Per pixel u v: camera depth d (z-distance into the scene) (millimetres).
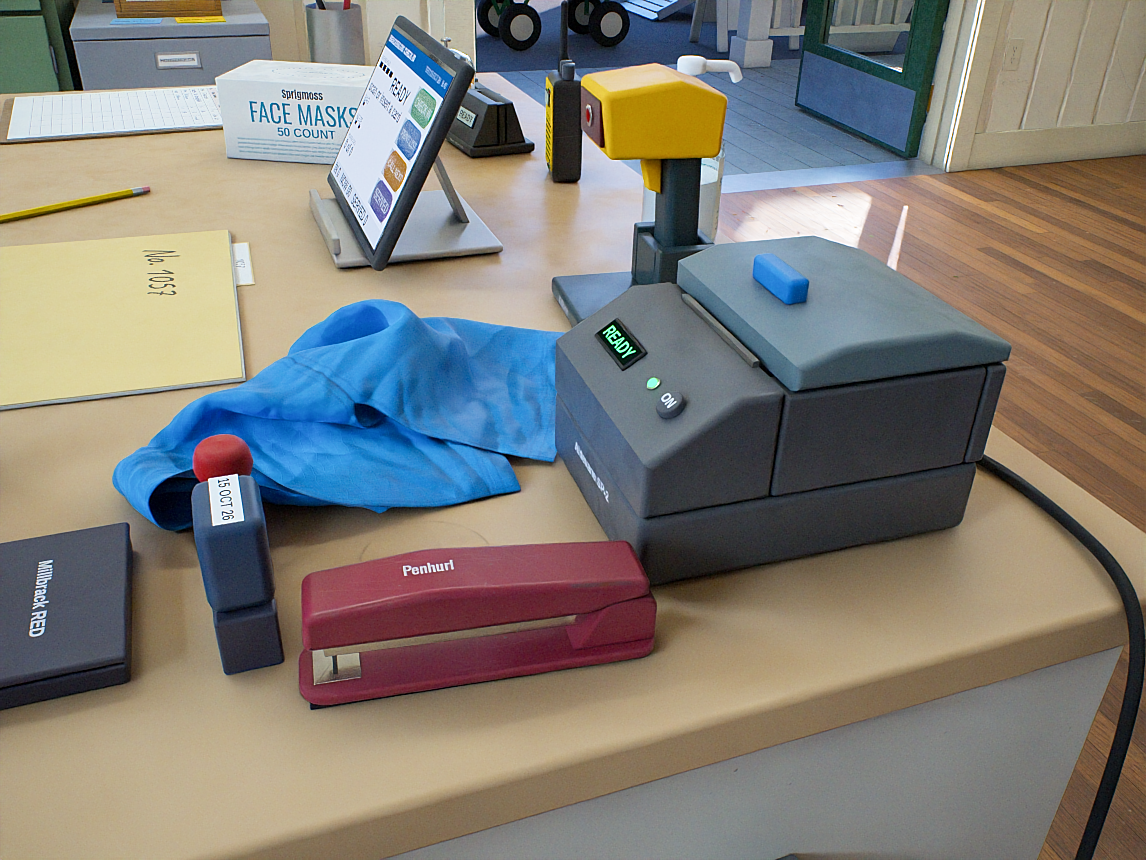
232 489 426
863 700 453
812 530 504
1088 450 2089
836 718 452
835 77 4355
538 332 713
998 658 475
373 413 598
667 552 480
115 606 447
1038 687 539
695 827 490
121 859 357
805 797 512
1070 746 584
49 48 2200
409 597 407
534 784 401
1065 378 2372
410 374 599
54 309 746
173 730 409
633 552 451
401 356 599
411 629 414
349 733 410
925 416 490
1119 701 1473
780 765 490
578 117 1031
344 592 411
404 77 869
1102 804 490
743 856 518
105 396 641
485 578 420
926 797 555
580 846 465
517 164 1122
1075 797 1321
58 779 386
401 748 404
